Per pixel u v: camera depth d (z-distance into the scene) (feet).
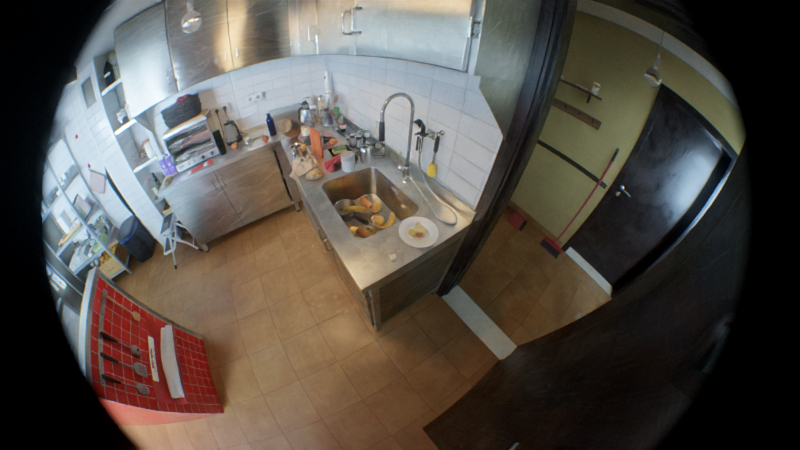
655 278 1.154
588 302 4.896
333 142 4.891
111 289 1.091
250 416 2.403
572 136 4.954
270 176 5.712
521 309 5.002
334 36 2.494
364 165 4.320
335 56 4.945
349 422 2.861
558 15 1.008
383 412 3.118
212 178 4.438
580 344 1.707
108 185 2.690
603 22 2.226
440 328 4.697
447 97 2.719
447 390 3.526
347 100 5.426
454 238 3.258
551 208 6.580
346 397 3.309
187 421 1.455
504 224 7.460
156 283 4.034
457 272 4.292
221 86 4.162
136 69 1.468
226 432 1.803
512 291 5.445
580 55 3.460
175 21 1.544
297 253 6.027
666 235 2.962
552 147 5.723
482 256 6.371
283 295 4.976
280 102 5.798
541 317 4.756
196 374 2.318
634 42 1.804
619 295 1.796
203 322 3.797
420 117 3.374
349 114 5.664
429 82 2.851
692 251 0.624
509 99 1.763
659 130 2.508
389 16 1.502
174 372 1.574
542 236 7.085
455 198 3.367
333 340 4.299
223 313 4.187
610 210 4.845
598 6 1.760
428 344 4.387
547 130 5.627
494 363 3.945
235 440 1.736
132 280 3.616
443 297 5.338
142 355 1.148
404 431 2.784
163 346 1.788
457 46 1.186
